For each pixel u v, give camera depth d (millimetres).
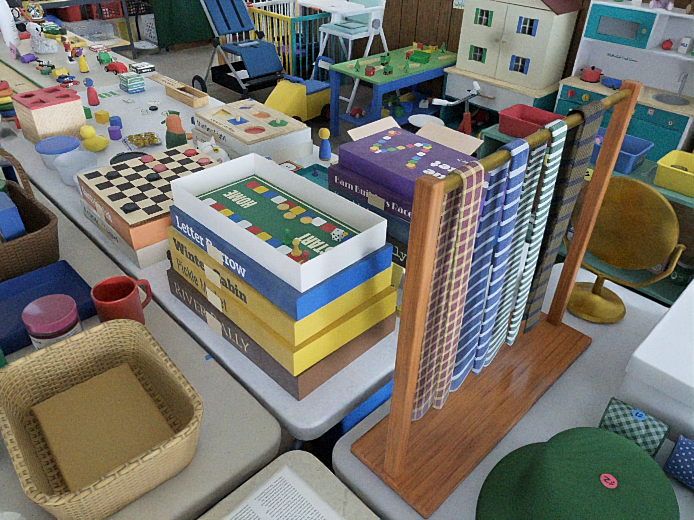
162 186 1258
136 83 2107
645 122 2866
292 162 1601
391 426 710
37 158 1620
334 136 3700
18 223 1103
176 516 731
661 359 831
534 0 3031
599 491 631
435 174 1152
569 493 628
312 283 810
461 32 3427
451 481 763
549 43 3070
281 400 895
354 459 807
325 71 4445
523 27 3361
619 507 615
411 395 668
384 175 1180
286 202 1008
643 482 642
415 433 827
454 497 762
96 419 818
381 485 774
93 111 1950
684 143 2813
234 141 1560
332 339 888
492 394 895
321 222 952
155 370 879
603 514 608
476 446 811
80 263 1192
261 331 884
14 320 1032
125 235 1157
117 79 2258
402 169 1168
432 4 3860
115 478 672
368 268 890
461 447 809
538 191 2691
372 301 937
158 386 885
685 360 830
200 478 775
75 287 1118
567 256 958
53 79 2235
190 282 1044
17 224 1103
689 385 789
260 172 1096
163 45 5215
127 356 929
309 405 888
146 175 1288
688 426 818
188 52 5359
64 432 798
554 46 3128
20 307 1063
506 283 799
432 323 674
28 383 844
